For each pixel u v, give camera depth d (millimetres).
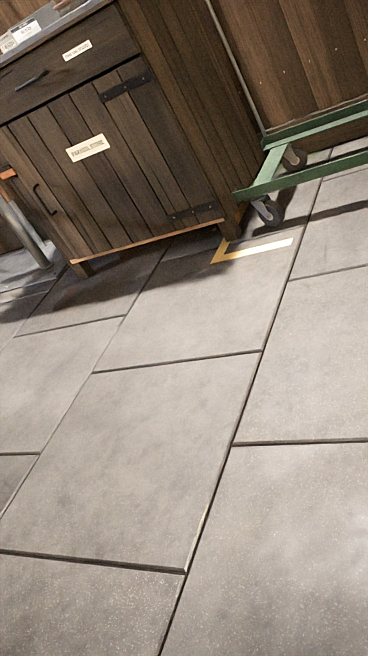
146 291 2035
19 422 1745
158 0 1775
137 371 1651
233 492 1136
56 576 1186
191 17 1946
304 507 1031
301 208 1962
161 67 1729
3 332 2383
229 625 925
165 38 1776
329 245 1688
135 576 1090
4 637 1126
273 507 1063
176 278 2001
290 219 1937
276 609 909
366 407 1143
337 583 895
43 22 2245
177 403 1444
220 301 1735
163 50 1755
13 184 2179
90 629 1046
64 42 1701
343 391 1206
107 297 2155
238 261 1880
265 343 1474
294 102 2186
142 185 1957
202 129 1891
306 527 997
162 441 1357
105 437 1477
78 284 2399
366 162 1681
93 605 1084
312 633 854
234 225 1995
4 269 3055
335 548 941
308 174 1768
